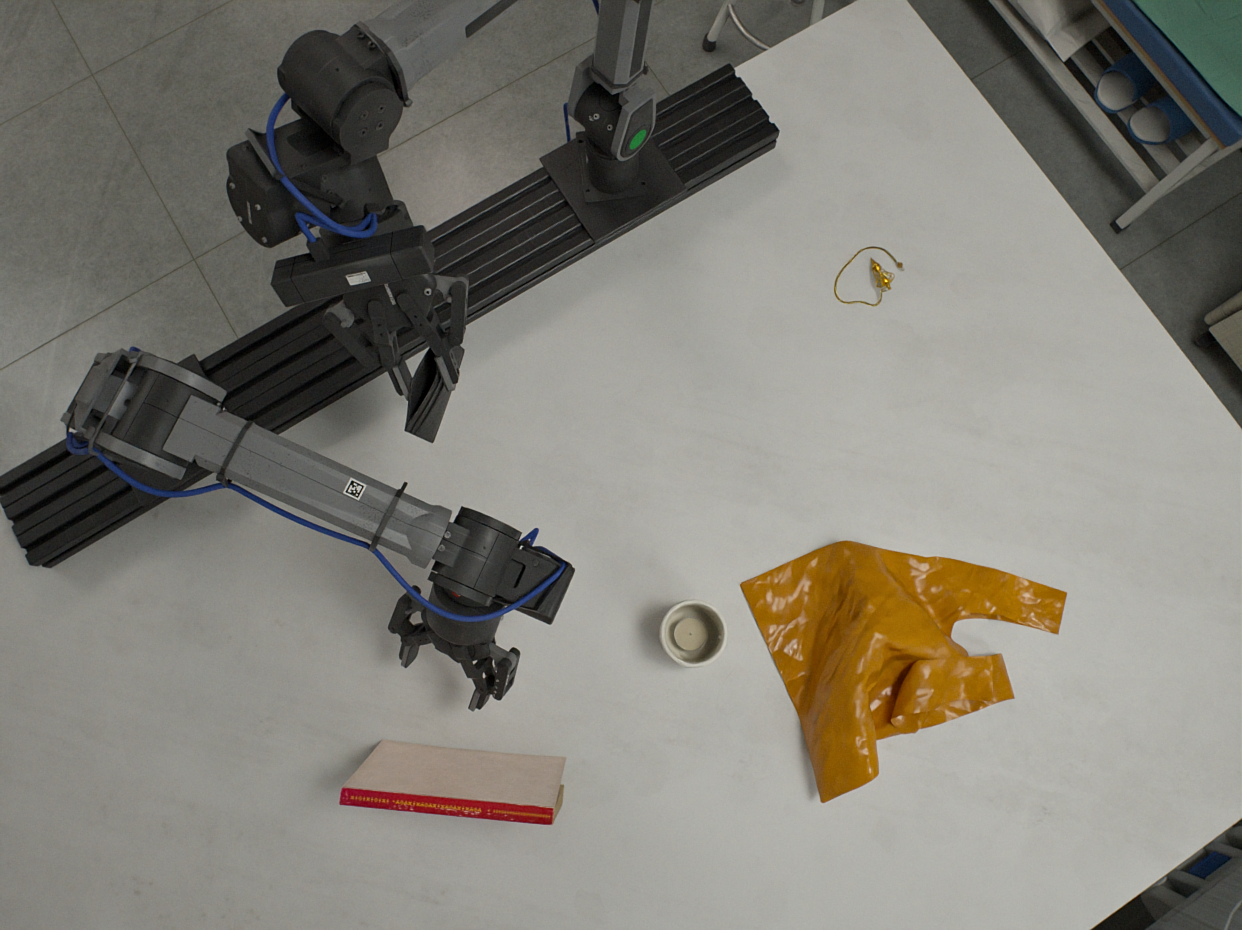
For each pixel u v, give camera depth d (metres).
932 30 2.193
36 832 0.999
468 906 0.983
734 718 1.022
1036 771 1.009
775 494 1.074
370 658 1.037
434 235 1.099
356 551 1.062
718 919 0.979
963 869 0.988
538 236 1.098
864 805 1.002
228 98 2.163
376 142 0.654
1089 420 1.091
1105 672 1.030
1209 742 1.014
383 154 2.130
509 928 0.978
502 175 2.118
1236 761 1.009
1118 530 1.063
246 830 0.999
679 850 0.994
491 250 1.095
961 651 1.007
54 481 1.039
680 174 1.122
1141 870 0.987
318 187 0.661
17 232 2.095
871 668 0.960
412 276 0.679
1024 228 1.142
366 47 0.619
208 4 2.217
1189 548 1.059
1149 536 1.062
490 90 2.163
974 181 1.155
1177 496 1.071
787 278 1.129
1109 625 1.041
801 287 1.127
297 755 1.015
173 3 2.218
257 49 2.190
